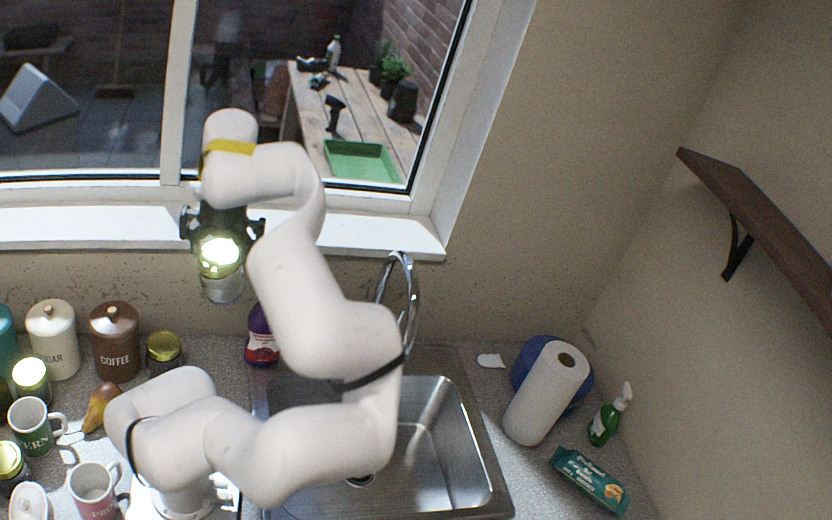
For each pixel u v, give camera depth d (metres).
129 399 0.762
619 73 1.020
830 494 0.810
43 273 1.094
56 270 1.098
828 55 0.740
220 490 1.049
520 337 1.578
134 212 1.134
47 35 3.315
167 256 1.149
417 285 1.048
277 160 0.709
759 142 0.960
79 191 1.109
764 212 0.872
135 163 3.331
